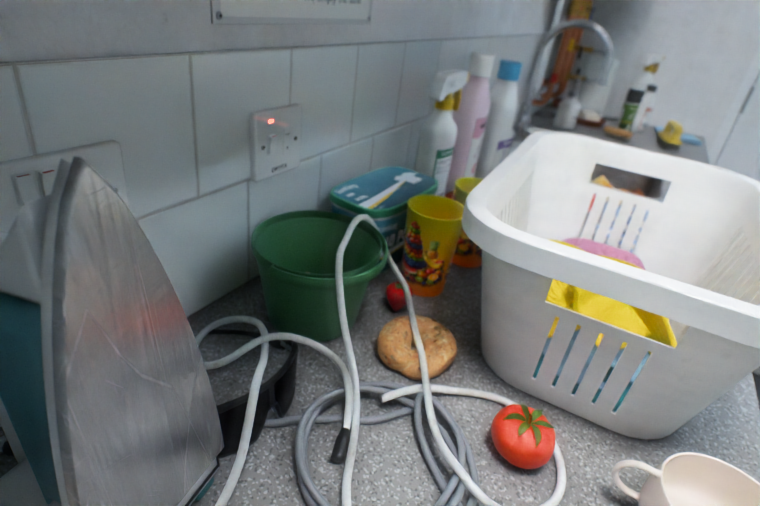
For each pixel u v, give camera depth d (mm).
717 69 1774
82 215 216
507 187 562
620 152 732
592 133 1684
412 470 419
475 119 913
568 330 444
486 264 480
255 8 500
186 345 302
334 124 694
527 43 1449
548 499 403
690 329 383
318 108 647
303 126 632
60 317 217
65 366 222
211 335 542
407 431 455
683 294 354
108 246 232
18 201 352
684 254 705
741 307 344
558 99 1996
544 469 435
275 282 506
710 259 640
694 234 697
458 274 723
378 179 727
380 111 799
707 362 391
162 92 434
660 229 729
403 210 661
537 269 402
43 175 355
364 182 709
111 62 385
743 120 1866
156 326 274
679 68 1834
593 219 770
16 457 349
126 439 268
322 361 525
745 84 1823
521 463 416
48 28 347
